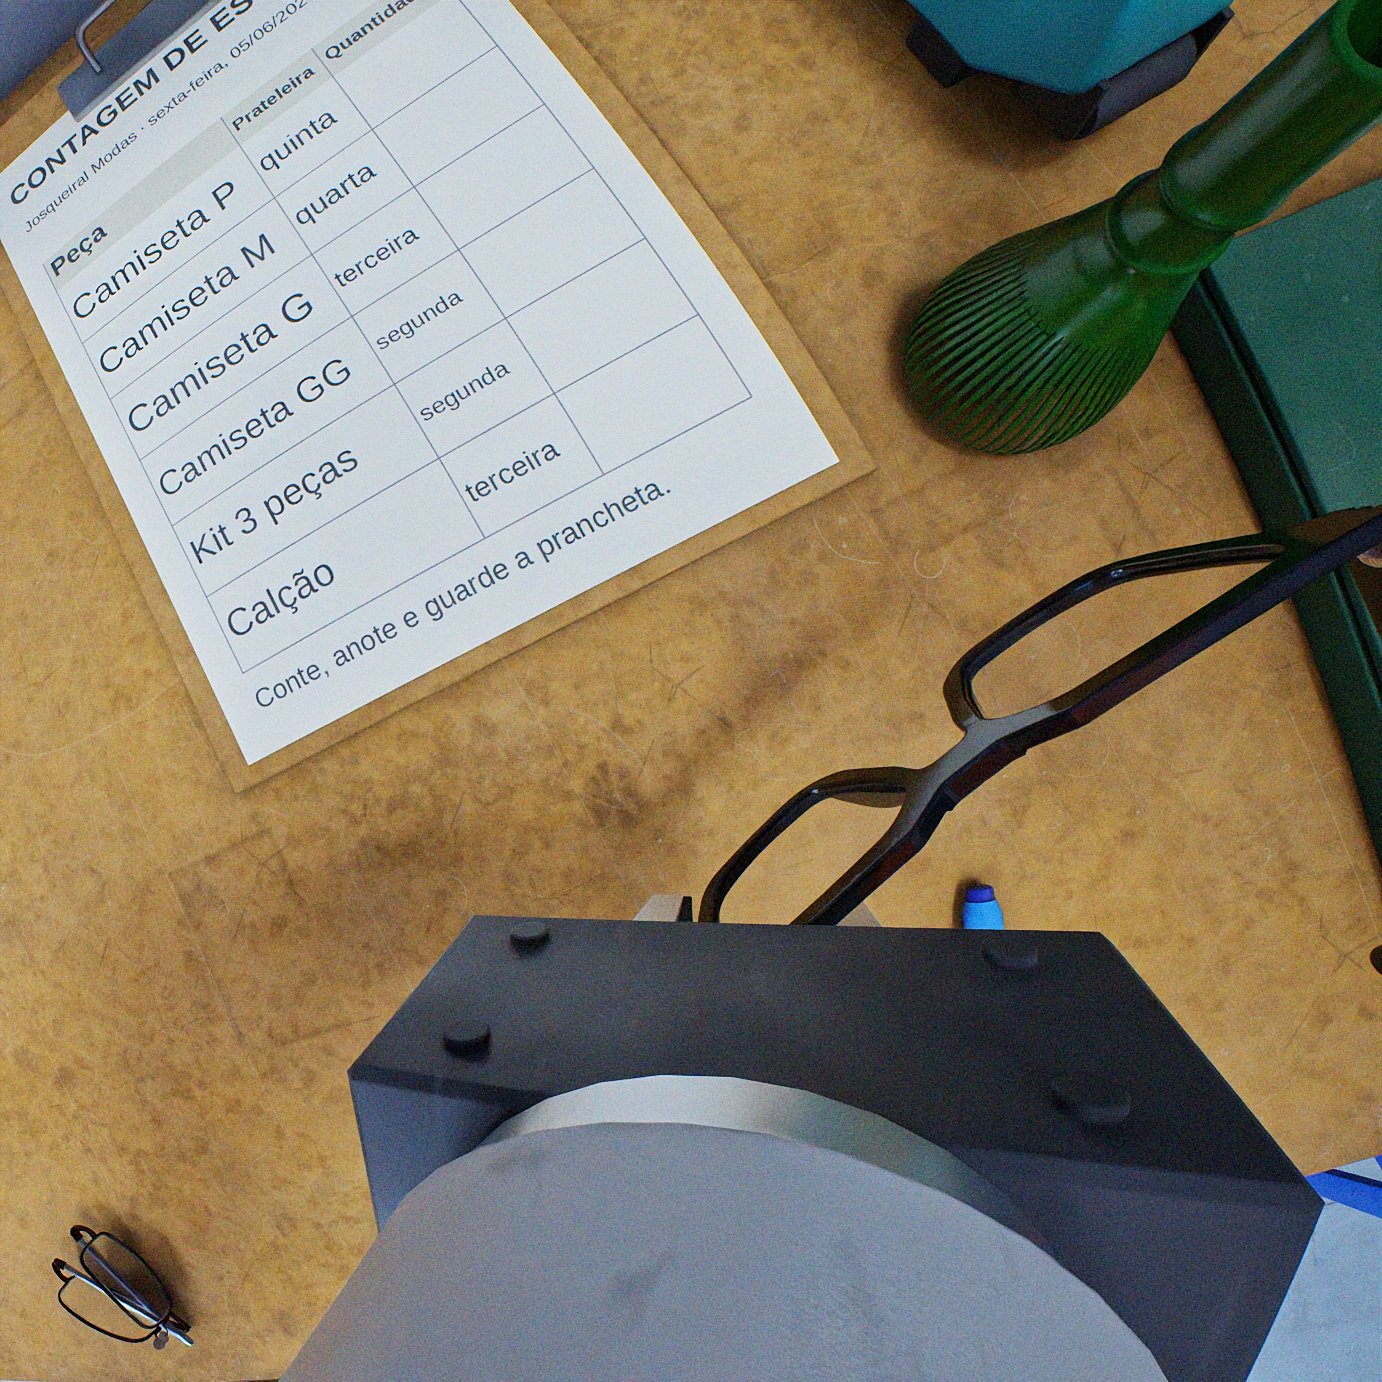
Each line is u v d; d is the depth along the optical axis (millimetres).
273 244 238
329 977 261
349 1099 262
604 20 193
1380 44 69
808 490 186
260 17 229
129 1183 303
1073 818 168
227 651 260
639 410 201
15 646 302
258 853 268
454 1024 92
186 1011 284
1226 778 151
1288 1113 147
